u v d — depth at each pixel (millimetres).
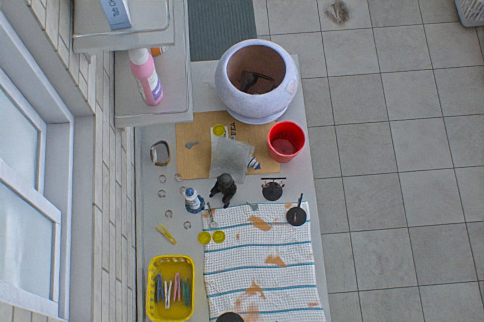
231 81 1768
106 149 1322
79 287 1122
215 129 1749
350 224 2536
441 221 2540
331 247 2501
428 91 2758
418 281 2450
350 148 2658
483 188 2591
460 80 2778
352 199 2575
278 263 1614
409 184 2598
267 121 1729
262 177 1703
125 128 1551
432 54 2827
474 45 2844
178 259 1579
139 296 1536
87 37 1105
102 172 1266
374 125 2698
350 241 2510
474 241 2509
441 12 2909
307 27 2881
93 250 1146
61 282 1103
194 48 2837
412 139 2673
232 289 1590
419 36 2862
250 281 1597
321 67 2803
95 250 1154
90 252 1145
